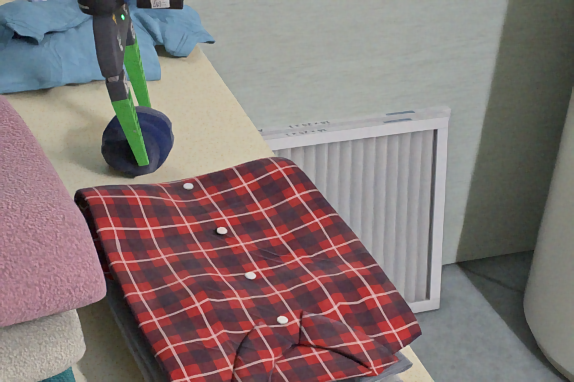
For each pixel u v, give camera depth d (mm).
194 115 1751
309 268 1419
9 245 1178
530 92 2932
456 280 3063
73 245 1195
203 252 1422
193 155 1680
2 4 1929
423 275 2938
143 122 1612
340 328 1358
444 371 2821
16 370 1215
